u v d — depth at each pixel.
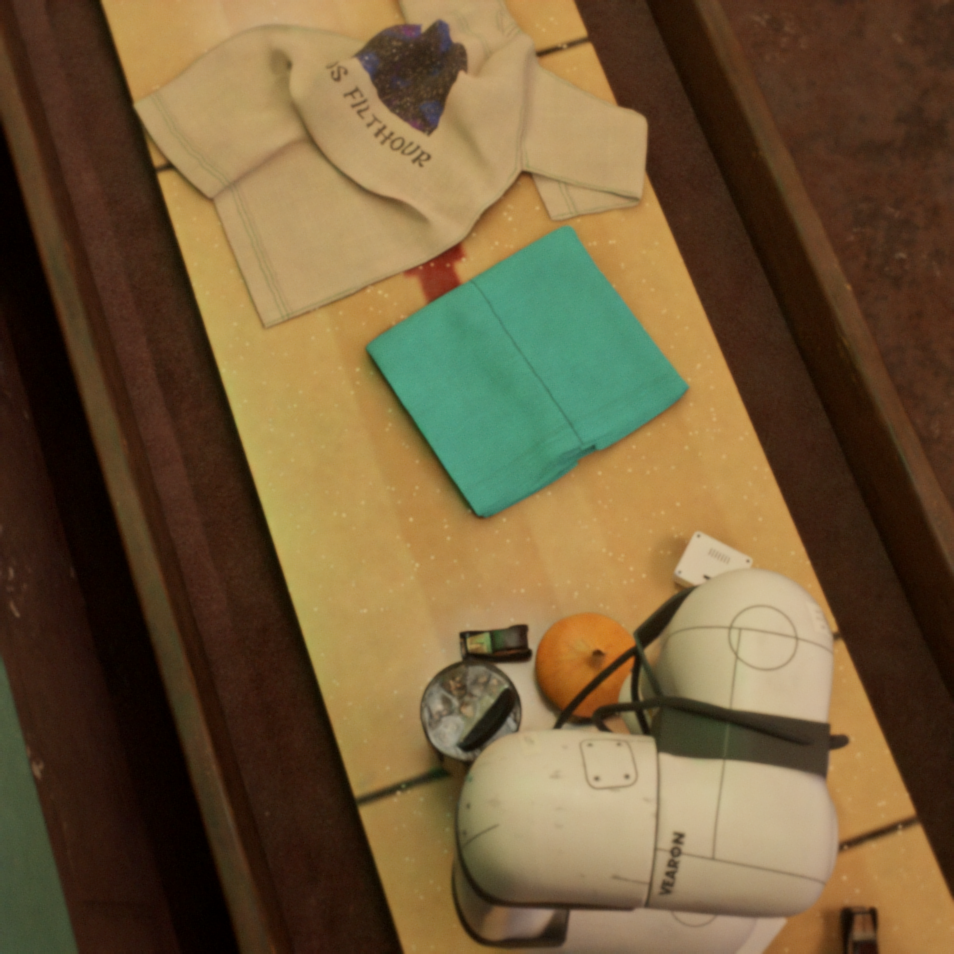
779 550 1.202
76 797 0.967
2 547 0.992
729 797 0.674
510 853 0.679
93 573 1.294
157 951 1.053
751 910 0.683
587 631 1.132
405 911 1.123
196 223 1.286
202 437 1.305
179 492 1.290
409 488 1.218
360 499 1.215
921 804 1.213
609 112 1.312
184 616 1.191
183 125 1.306
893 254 2.116
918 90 2.191
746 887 0.673
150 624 1.141
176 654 1.134
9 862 0.776
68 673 1.064
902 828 1.140
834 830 0.688
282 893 1.195
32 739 0.905
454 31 1.305
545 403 1.221
